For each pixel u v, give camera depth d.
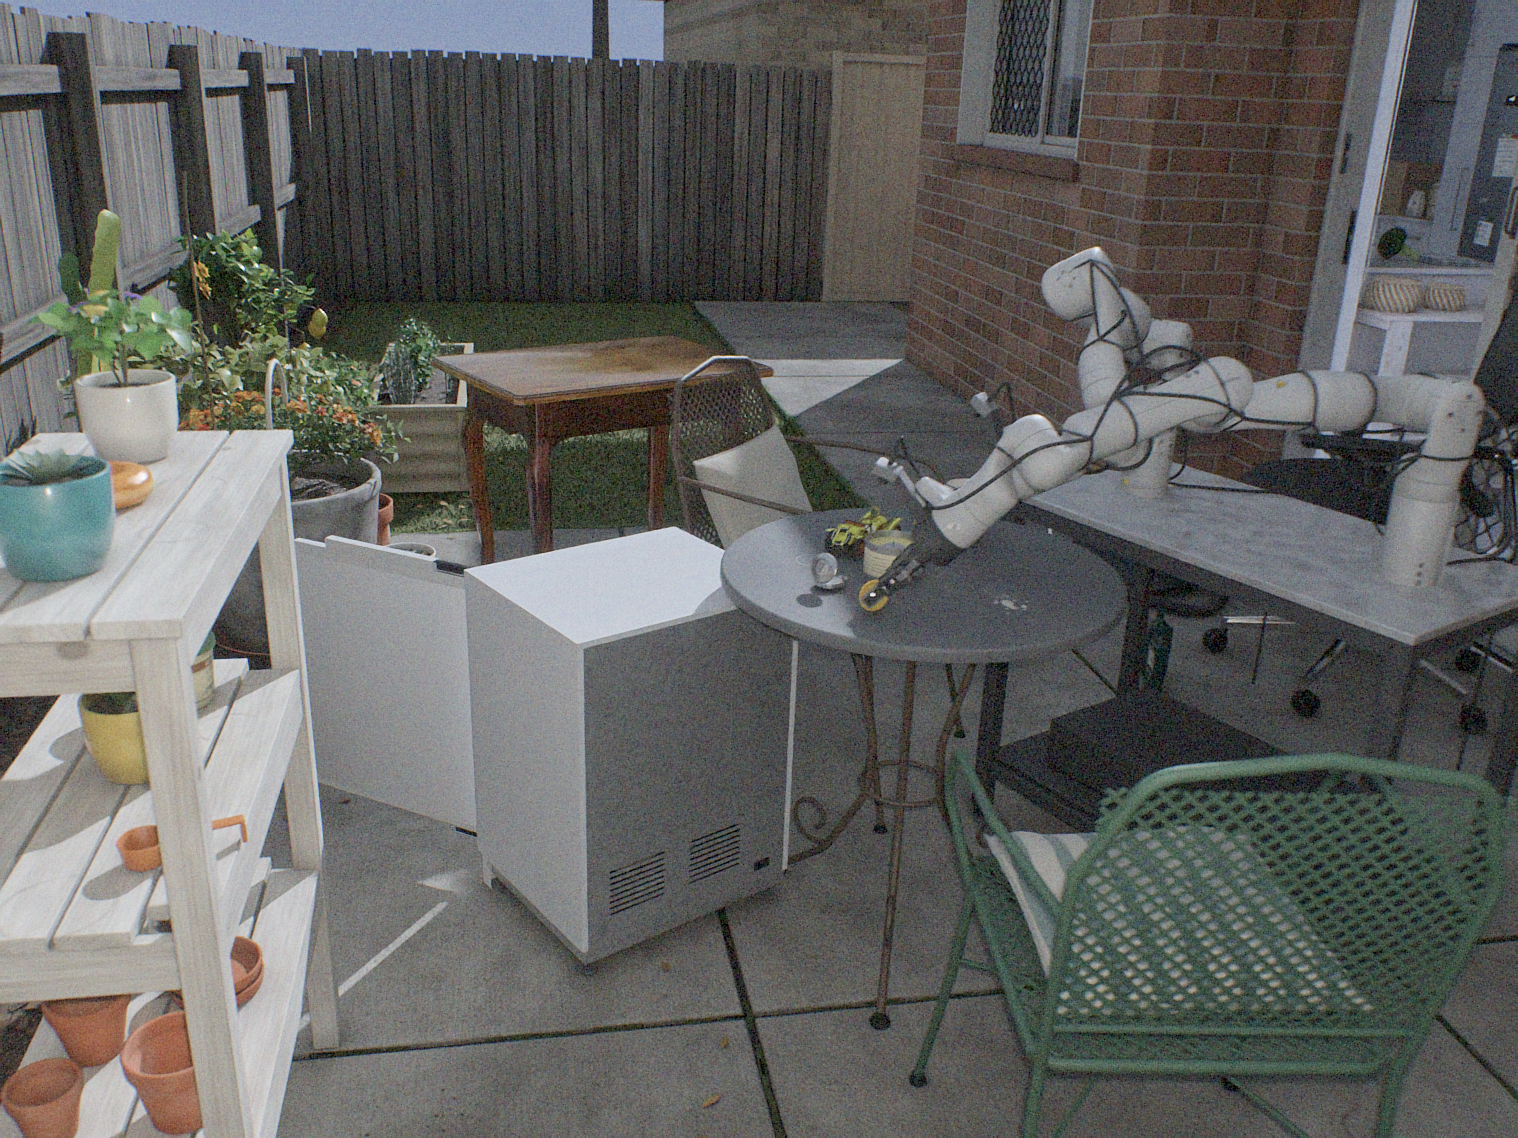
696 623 2.116
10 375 3.273
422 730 2.460
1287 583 2.070
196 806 1.205
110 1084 1.489
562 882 2.184
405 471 4.726
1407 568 2.070
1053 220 5.374
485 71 8.451
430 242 8.760
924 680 3.386
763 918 2.391
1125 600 2.036
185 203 2.982
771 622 1.934
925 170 6.991
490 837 2.394
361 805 2.709
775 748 2.319
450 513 4.609
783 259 9.240
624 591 2.188
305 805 1.876
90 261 3.823
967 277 6.407
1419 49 7.779
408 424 4.678
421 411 4.654
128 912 1.264
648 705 2.103
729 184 8.991
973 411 2.040
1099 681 3.418
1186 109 4.514
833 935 2.350
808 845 2.628
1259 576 2.097
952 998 2.202
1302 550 2.228
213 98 5.675
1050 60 5.724
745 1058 2.043
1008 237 5.864
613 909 2.190
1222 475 5.046
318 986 1.985
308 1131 1.866
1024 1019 1.498
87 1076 1.499
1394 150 7.967
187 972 1.263
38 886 1.298
